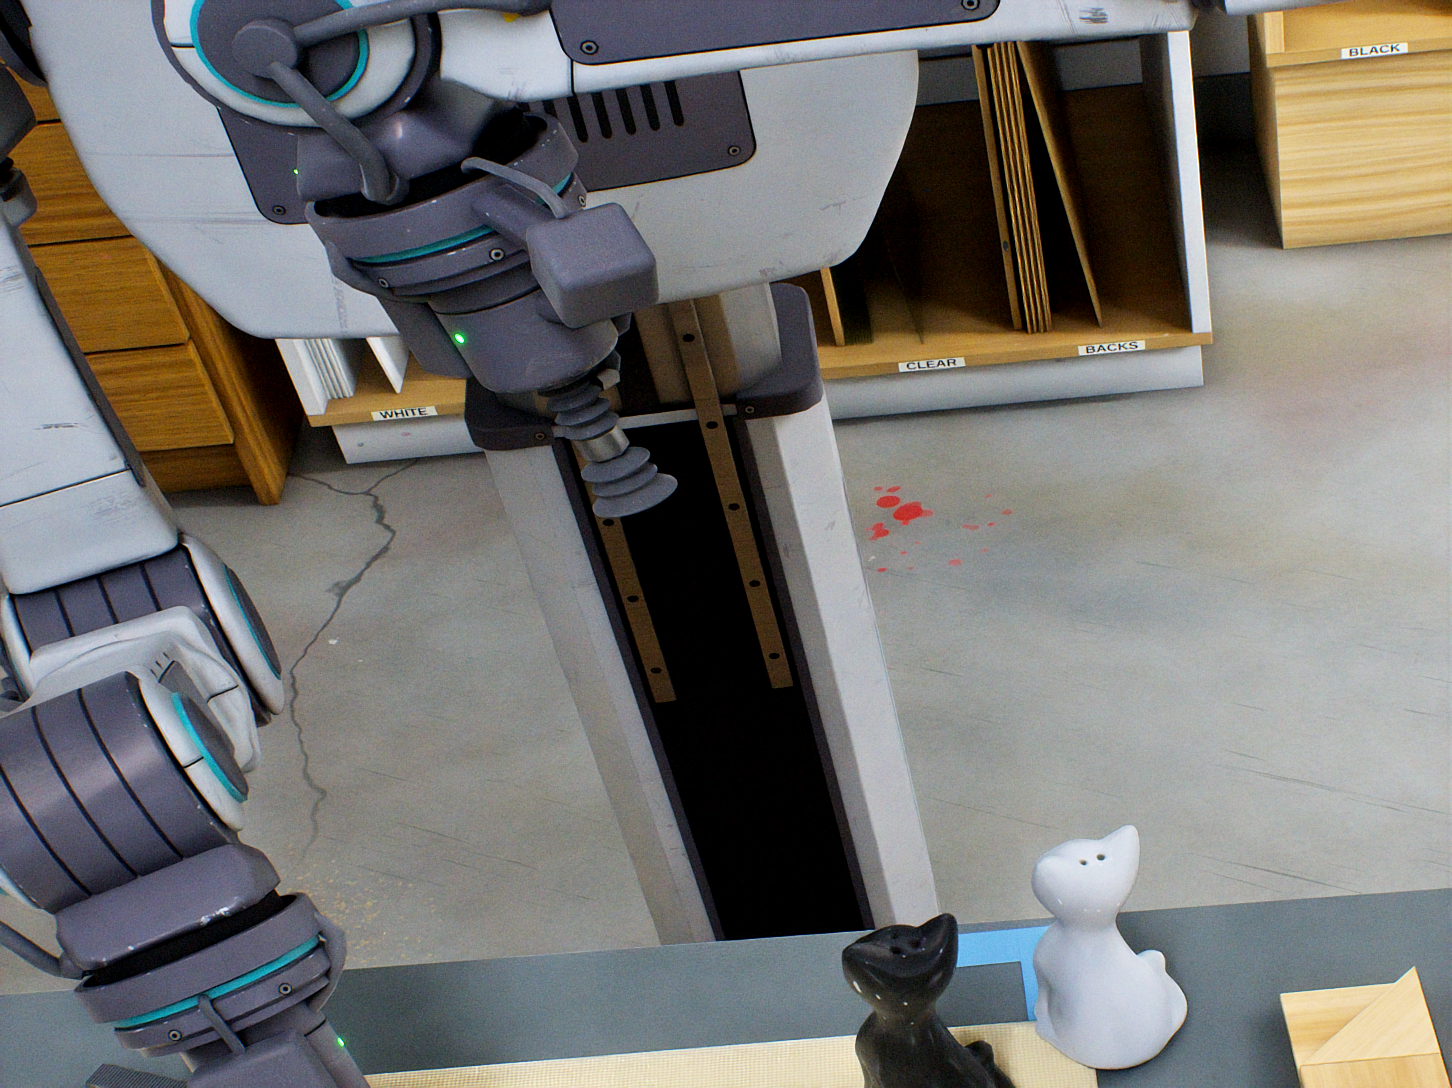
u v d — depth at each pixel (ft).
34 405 3.219
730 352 4.082
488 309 2.304
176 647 3.090
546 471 4.218
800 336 4.249
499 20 2.097
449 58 2.124
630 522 4.311
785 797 4.846
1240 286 9.465
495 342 2.326
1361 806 7.261
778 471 4.251
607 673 4.573
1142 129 9.849
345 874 7.545
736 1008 3.177
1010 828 7.362
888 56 3.067
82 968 2.442
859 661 4.650
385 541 8.844
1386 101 9.149
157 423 8.742
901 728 7.758
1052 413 8.968
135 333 8.455
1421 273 9.388
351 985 3.288
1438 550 8.119
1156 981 2.982
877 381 8.970
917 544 8.469
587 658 4.567
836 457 4.421
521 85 2.133
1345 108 9.170
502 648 8.299
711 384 4.091
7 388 3.202
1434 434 8.604
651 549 4.359
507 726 7.988
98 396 3.319
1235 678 7.755
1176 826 7.287
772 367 4.166
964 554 8.396
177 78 2.977
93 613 3.342
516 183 2.211
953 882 7.218
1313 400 8.841
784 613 4.485
